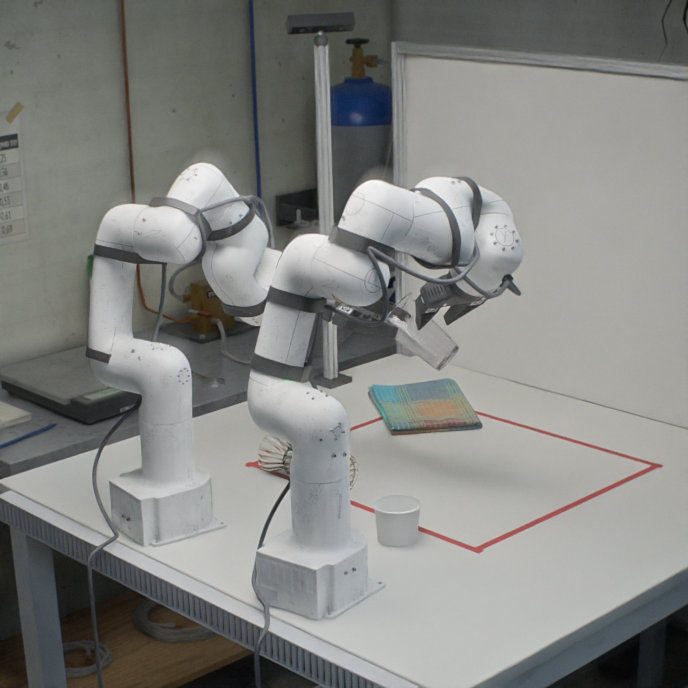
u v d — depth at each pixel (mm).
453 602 2007
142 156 3544
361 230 1903
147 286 3645
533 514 2278
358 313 2308
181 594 2091
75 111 3385
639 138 2529
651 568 2082
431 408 2720
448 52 2777
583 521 2246
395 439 2608
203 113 3638
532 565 2107
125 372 2200
